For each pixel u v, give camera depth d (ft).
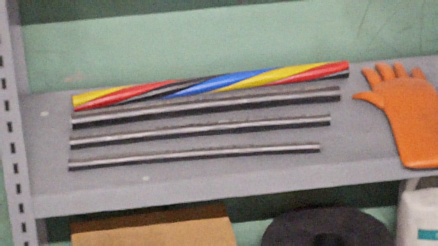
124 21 7.088
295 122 6.737
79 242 7.322
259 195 7.871
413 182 7.264
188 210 7.573
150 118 6.867
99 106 7.002
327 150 6.582
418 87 6.968
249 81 7.129
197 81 7.087
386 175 6.544
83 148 6.653
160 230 7.402
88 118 6.793
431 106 6.805
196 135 6.714
